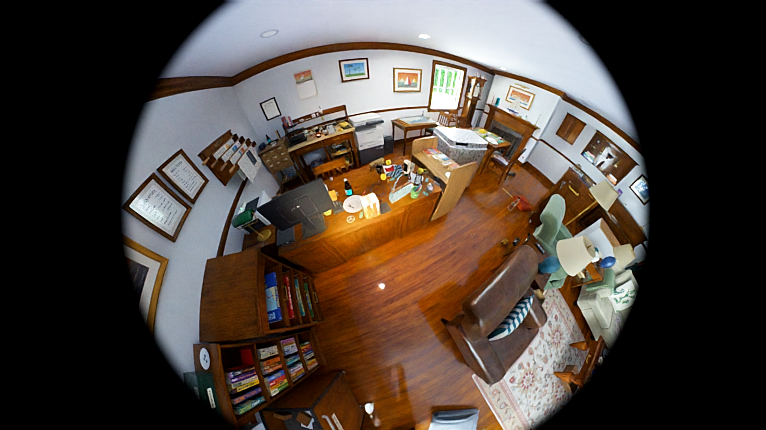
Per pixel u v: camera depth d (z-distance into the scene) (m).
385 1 0.369
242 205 1.061
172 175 0.319
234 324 0.383
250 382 0.240
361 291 1.436
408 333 1.133
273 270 0.897
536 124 1.994
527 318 0.685
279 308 0.708
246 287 0.550
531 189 2.364
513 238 1.684
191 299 0.299
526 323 0.690
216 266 0.536
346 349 1.030
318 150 2.680
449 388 0.689
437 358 0.929
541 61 0.560
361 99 2.236
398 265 1.614
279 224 0.903
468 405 0.505
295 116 1.928
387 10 0.493
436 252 1.685
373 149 2.692
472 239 1.752
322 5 0.320
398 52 1.667
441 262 1.599
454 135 1.718
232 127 1.080
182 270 0.312
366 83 2.011
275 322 0.652
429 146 1.692
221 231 0.779
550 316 0.856
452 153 1.732
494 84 2.414
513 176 2.651
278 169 2.127
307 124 2.156
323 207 1.013
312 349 0.938
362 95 2.177
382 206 1.212
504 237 1.715
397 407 0.607
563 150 1.767
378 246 1.677
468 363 0.736
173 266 0.257
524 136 2.439
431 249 1.715
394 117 2.833
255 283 0.572
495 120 3.042
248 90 1.153
